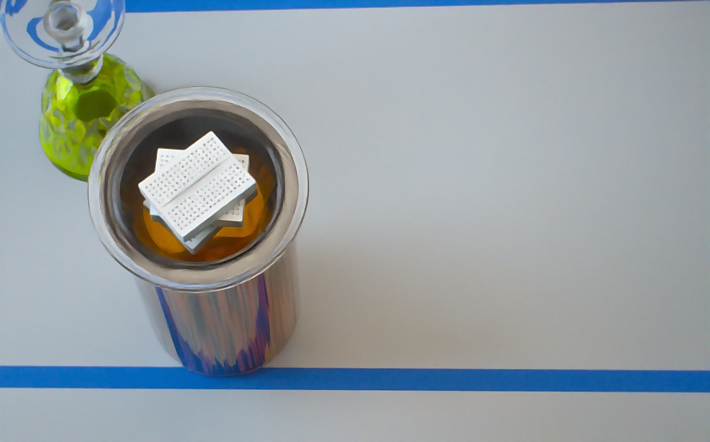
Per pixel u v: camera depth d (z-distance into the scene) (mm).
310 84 980
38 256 938
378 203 951
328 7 1000
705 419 904
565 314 927
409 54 988
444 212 950
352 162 961
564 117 973
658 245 942
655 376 913
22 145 964
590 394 909
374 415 904
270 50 989
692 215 950
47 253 939
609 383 911
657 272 936
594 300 930
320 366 914
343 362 915
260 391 909
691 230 946
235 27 994
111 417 903
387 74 983
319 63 985
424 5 1000
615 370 914
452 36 993
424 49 989
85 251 939
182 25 995
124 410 904
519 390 910
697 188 956
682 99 978
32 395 907
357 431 901
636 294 931
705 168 961
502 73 983
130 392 908
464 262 938
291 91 978
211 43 990
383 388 910
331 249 941
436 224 947
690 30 995
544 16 998
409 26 995
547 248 941
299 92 978
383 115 973
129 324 923
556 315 926
